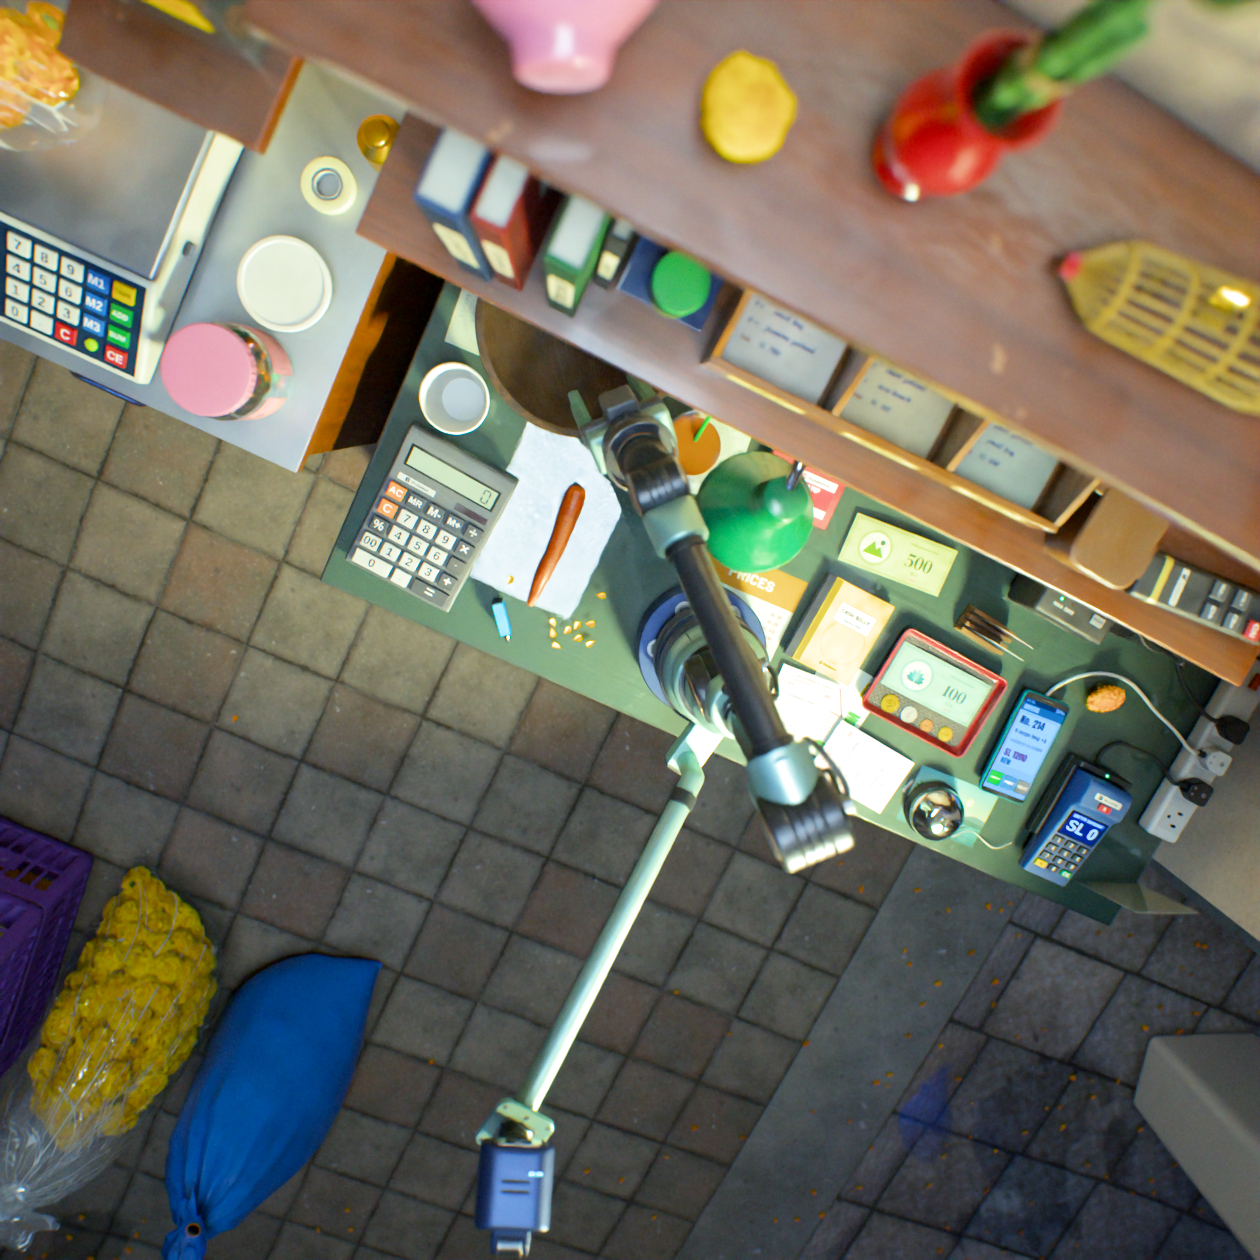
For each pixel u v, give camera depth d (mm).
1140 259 449
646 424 824
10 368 1803
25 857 1910
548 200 636
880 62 419
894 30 416
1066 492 775
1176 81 413
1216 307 453
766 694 725
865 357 711
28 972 1838
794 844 699
